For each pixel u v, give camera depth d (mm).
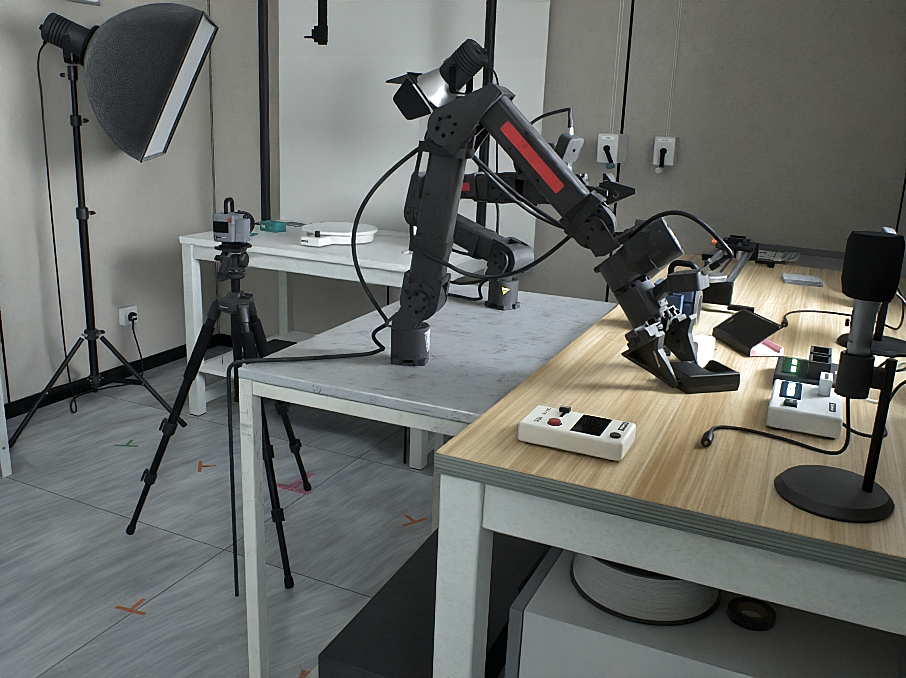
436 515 2015
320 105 3650
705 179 3095
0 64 2954
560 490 818
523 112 3259
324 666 1413
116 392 3550
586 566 1024
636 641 947
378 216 3646
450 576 906
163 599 2081
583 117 3241
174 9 2651
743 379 1165
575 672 988
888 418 1029
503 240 1624
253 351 2180
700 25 2981
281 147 3787
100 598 2070
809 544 723
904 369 1237
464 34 3293
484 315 1581
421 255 1203
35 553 2260
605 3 3107
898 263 721
